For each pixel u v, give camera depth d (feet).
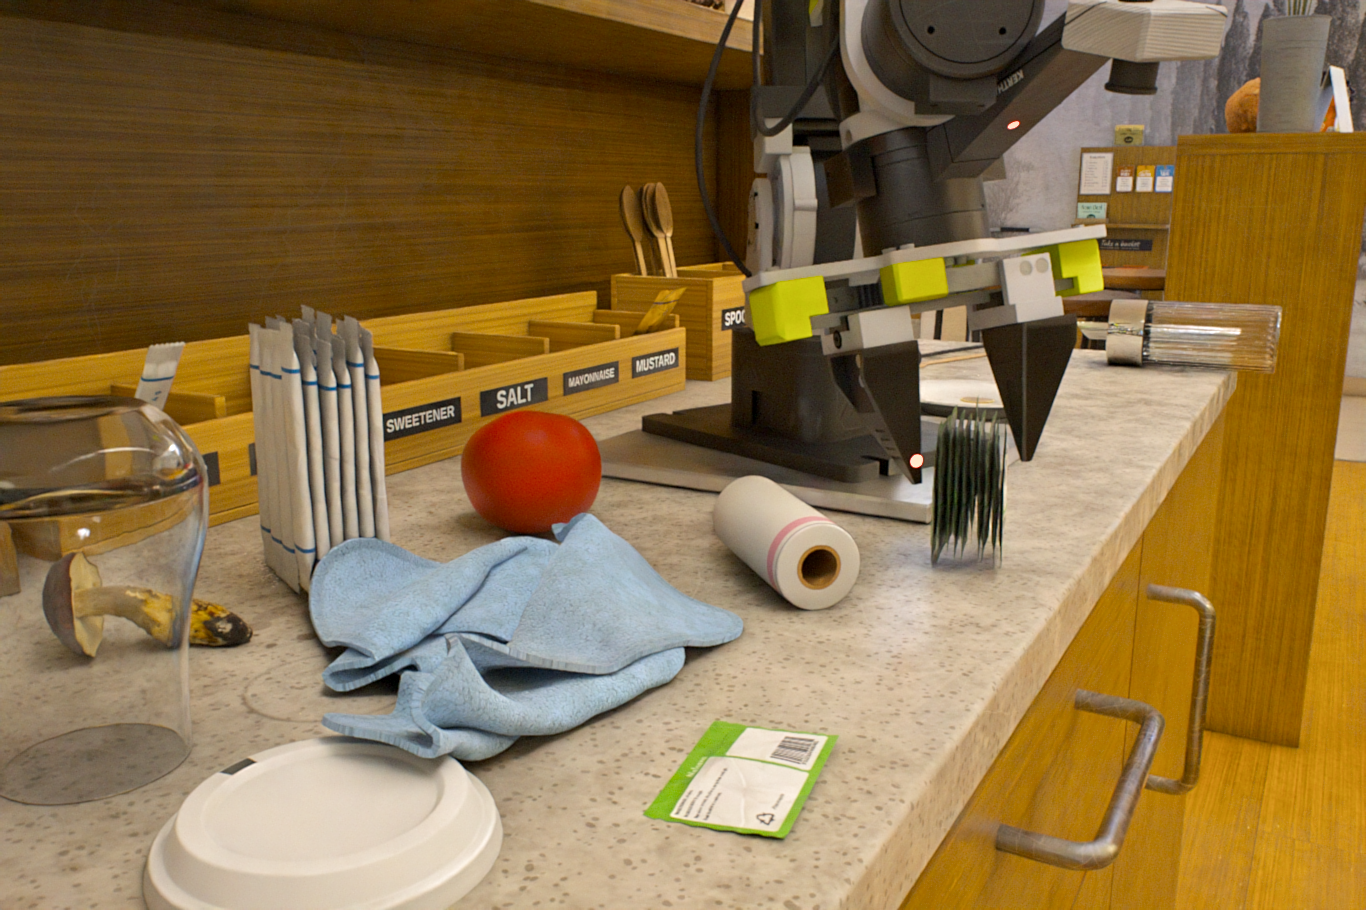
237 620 1.352
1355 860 6.288
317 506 1.443
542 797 1.023
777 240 2.178
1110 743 2.224
